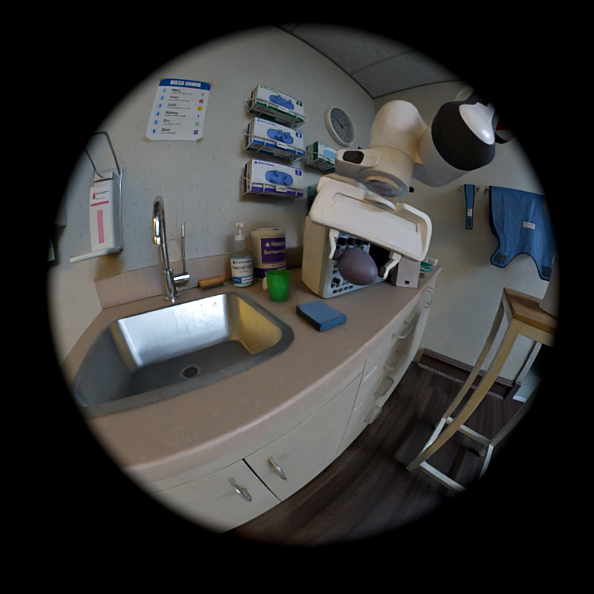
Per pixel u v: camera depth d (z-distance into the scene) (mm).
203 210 516
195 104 345
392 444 651
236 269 521
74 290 238
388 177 207
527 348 504
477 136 90
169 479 91
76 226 213
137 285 399
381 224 237
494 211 584
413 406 871
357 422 525
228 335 494
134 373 284
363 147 1017
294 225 794
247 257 525
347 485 473
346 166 227
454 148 122
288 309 390
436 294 1099
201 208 509
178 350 392
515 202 451
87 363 124
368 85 812
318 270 444
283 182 599
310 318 326
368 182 236
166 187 405
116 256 342
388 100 894
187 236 502
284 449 234
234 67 347
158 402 128
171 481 93
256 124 457
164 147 349
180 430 106
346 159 213
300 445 270
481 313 822
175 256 488
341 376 225
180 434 102
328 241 396
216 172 504
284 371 208
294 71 510
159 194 396
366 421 586
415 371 1187
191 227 504
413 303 450
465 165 132
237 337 499
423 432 665
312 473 422
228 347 463
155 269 434
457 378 962
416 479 410
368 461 584
